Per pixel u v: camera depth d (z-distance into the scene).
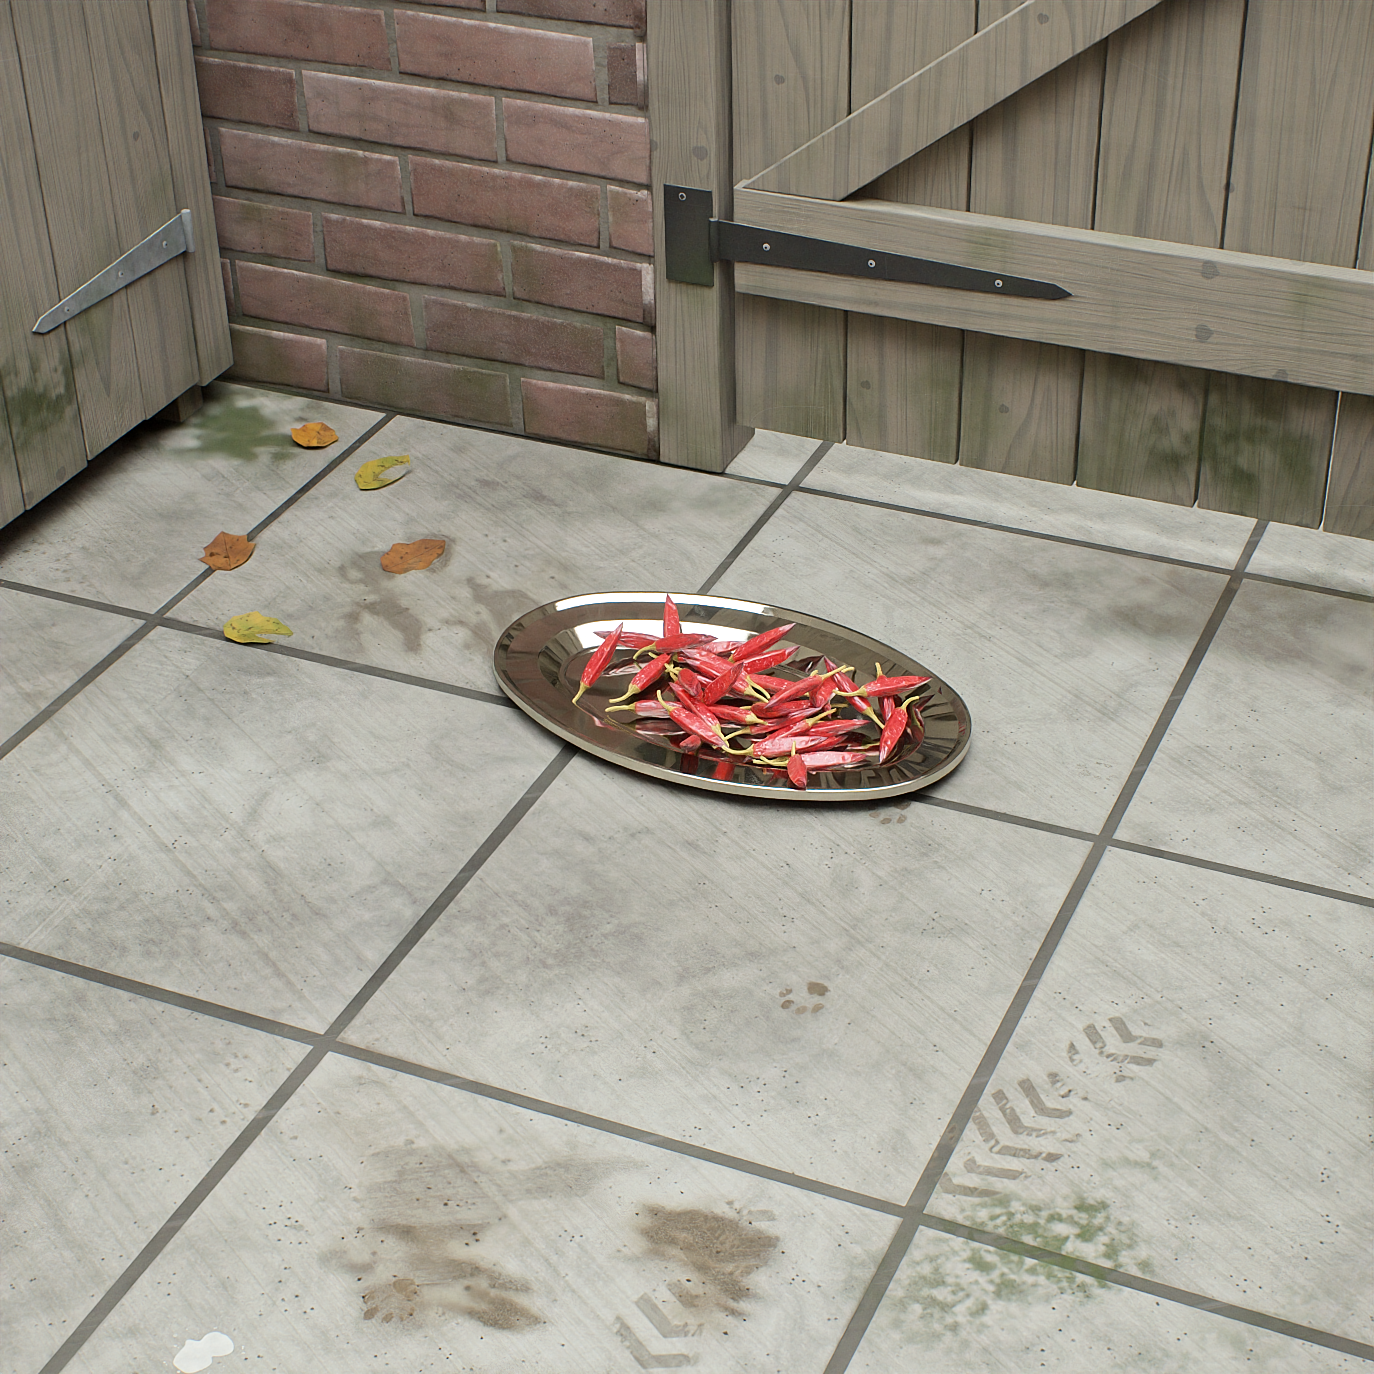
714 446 2.588
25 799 2.148
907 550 2.466
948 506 2.540
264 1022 1.902
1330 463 2.598
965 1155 1.764
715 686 2.196
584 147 2.470
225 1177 1.762
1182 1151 1.763
